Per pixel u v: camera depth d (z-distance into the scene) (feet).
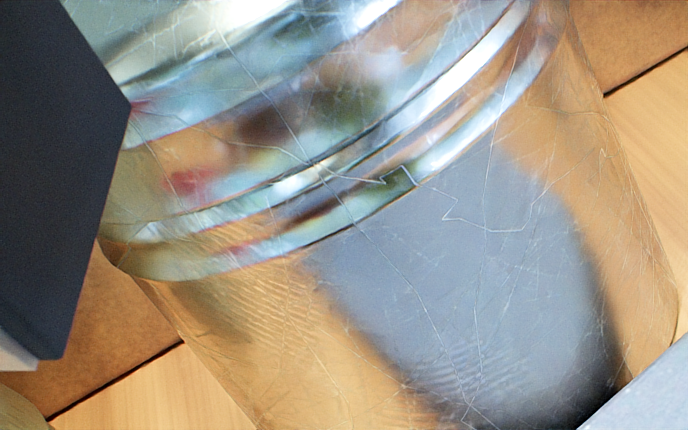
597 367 0.529
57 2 0.230
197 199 0.421
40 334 0.224
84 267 0.240
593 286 0.511
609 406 0.525
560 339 0.508
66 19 0.233
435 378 0.492
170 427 0.731
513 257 0.473
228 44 0.381
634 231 0.540
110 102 0.250
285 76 0.389
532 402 0.516
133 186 0.424
